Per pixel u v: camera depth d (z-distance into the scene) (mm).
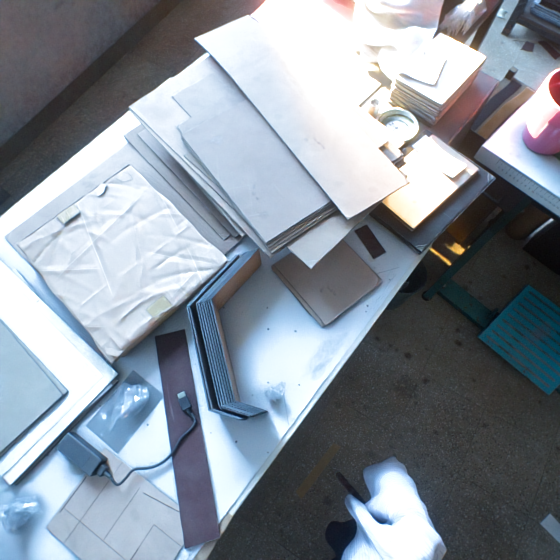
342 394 1372
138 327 634
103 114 1845
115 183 740
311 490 1262
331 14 981
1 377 635
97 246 688
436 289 1420
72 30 1693
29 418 611
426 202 742
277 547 1205
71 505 581
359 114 738
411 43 841
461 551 1200
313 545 1207
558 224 1371
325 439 1318
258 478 597
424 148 786
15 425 608
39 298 692
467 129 984
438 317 1474
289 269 714
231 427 623
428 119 829
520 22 1941
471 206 1376
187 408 623
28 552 561
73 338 665
